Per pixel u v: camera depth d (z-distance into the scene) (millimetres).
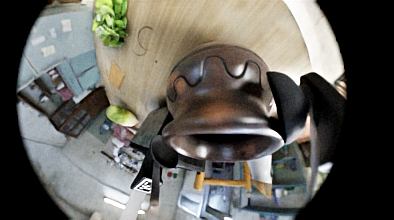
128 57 188
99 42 168
